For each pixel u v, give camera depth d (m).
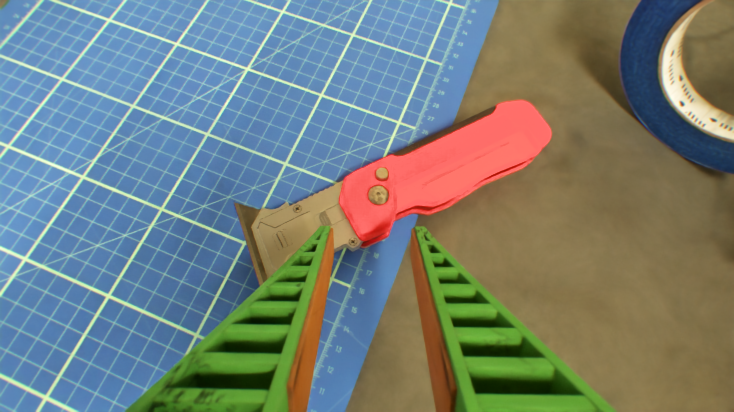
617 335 0.205
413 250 0.148
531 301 0.210
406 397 0.193
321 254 0.132
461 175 0.207
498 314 0.100
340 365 0.195
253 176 0.228
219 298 0.205
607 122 0.248
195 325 0.200
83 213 0.219
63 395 0.188
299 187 0.226
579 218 0.226
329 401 0.189
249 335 0.092
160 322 0.200
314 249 0.142
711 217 0.227
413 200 0.203
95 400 0.188
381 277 0.210
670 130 0.235
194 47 0.258
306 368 0.094
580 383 0.076
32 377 0.191
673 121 0.230
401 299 0.209
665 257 0.219
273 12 0.269
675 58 0.220
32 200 0.221
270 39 0.261
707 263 0.218
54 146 0.232
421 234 0.148
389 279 0.209
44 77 0.249
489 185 0.232
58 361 0.193
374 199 0.201
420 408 0.192
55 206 0.220
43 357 0.194
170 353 0.195
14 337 0.197
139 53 0.256
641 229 0.224
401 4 0.273
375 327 0.201
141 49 0.257
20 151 0.231
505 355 0.092
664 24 0.203
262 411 0.070
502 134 0.216
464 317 0.101
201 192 0.224
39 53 0.255
